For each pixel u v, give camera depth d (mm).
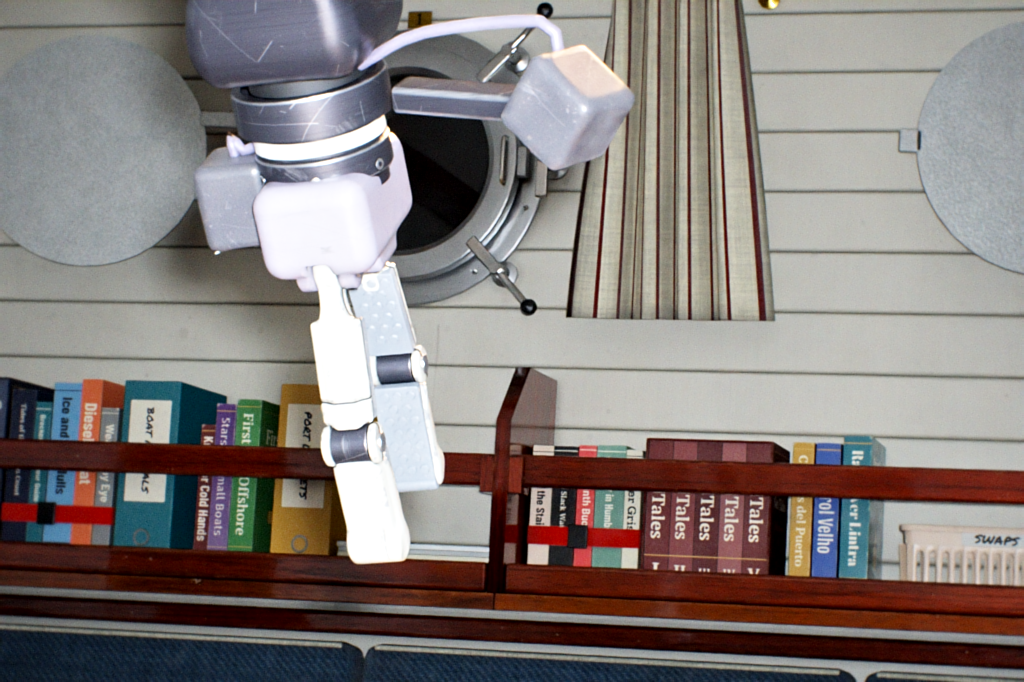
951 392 2895
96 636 3072
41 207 3110
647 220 2905
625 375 3003
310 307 3126
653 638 2873
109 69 3131
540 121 660
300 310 3129
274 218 692
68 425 3019
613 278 2919
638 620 2924
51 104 3127
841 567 2757
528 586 2792
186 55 3221
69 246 3102
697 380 2978
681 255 2895
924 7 2968
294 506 2925
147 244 3100
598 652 2965
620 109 663
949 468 2695
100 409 3010
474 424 3048
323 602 2900
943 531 2725
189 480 3016
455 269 3072
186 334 3166
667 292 2939
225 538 2954
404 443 766
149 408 2993
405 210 728
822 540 2776
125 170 3113
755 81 3012
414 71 3093
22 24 3293
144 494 2979
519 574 2797
